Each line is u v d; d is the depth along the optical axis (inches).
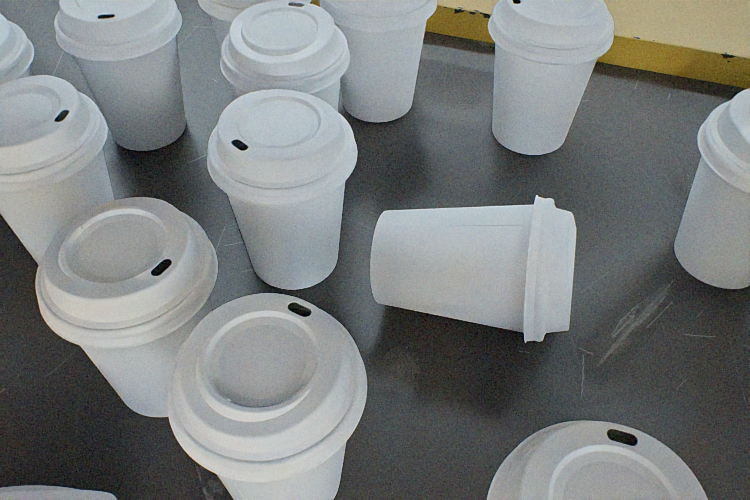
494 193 22.75
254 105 17.77
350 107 25.07
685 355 18.72
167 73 22.41
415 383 18.16
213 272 15.32
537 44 20.49
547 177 23.25
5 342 18.98
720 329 19.27
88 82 22.24
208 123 25.08
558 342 18.99
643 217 22.05
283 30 20.14
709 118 18.30
